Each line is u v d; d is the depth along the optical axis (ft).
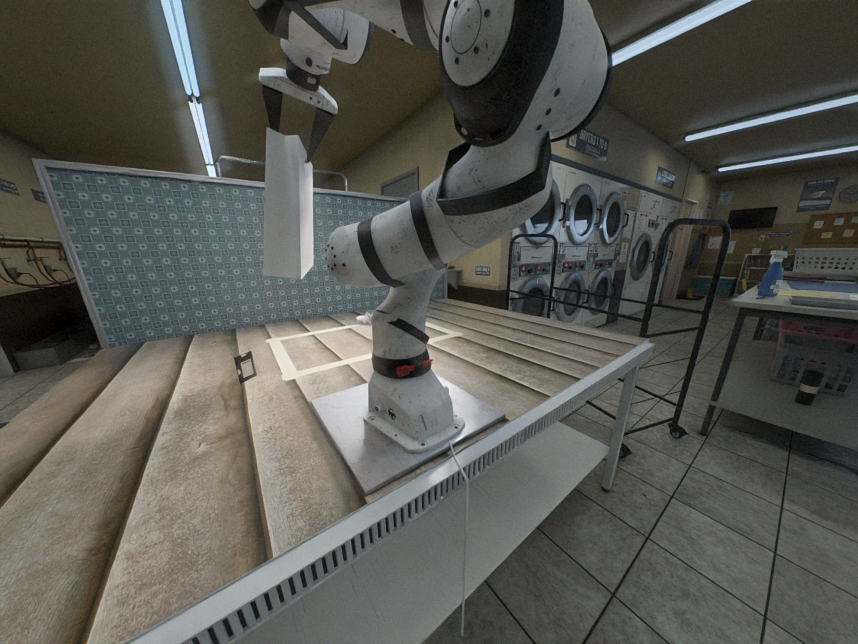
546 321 4.487
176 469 1.492
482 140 0.840
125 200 3.330
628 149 11.231
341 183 17.275
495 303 8.590
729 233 4.353
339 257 1.379
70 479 1.424
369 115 10.302
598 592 3.011
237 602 0.922
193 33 6.223
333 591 2.446
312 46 1.385
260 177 18.411
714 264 21.855
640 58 7.296
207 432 1.805
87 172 3.103
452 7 0.668
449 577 2.544
